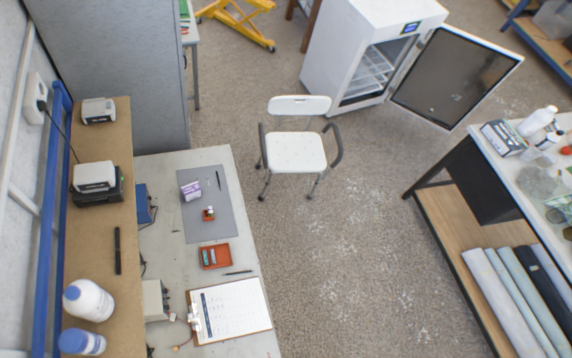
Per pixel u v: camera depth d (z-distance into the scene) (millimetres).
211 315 1274
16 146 869
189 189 1464
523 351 1796
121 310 883
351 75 2483
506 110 3066
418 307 2164
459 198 2374
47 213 900
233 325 1257
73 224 1004
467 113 2572
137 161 1627
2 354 648
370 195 2582
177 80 1381
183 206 1506
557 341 1838
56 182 1116
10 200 799
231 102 3047
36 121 956
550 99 3153
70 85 1303
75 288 711
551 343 1869
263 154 2054
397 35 2174
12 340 716
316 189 2602
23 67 942
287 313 2139
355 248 2364
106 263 946
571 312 1951
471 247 2187
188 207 1504
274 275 2262
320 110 2155
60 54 1173
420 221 2476
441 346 2046
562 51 3250
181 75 1363
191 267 1370
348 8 2218
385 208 2527
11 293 742
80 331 695
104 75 1291
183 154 1651
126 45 1191
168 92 1432
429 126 2946
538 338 1831
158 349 1214
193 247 1413
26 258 836
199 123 2917
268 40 3352
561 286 1996
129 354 830
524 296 1996
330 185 2622
